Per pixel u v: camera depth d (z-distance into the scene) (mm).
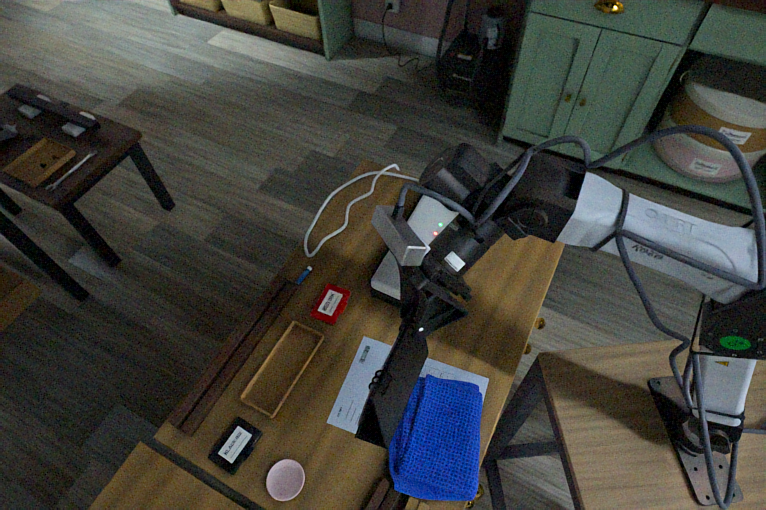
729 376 583
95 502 744
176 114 2673
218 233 2183
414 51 2939
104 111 2708
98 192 2351
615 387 838
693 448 750
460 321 901
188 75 2878
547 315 1897
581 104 2001
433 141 2485
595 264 2026
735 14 1552
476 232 566
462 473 729
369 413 609
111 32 3176
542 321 979
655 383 830
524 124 2263
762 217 403
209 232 2188
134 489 753
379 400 541
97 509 738
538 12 1840
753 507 727
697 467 752
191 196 2317
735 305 454
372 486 745
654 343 882
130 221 2239
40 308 1986
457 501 729
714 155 2010
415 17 2769
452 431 766
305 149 2480
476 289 940
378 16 2881
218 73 2880
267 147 2498
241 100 2726
